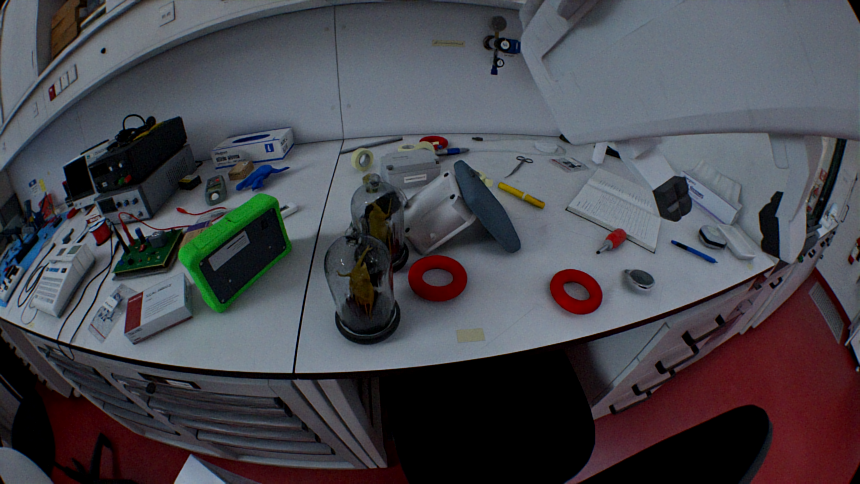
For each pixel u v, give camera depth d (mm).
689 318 496
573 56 110
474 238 521
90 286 371
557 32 105
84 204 610
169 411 472
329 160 784
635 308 391
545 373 658
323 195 633
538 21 112
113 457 597
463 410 594
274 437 566
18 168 441
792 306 1263
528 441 528
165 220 565
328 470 878
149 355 294
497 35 715
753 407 146
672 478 138
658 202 118
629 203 611
